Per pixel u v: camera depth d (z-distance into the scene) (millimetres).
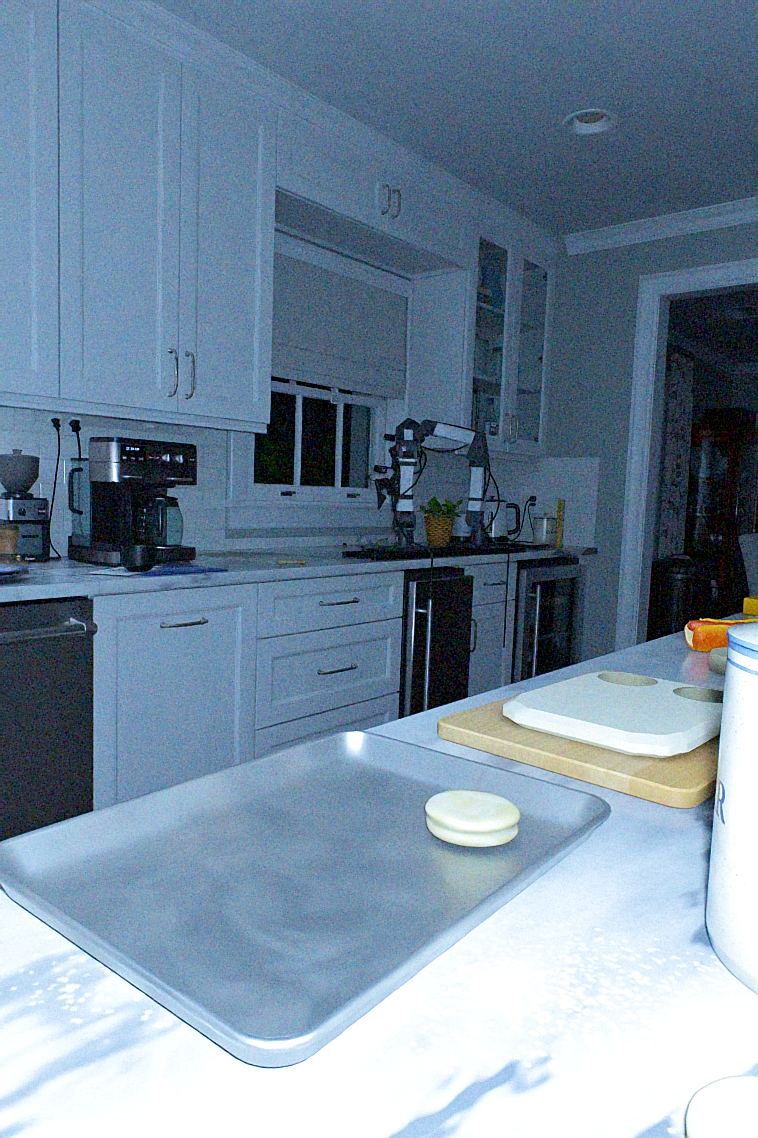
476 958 394
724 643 1221
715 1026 349
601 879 481
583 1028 345
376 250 3278
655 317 3684
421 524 3864
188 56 2283
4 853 444
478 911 392
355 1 2100
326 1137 282
